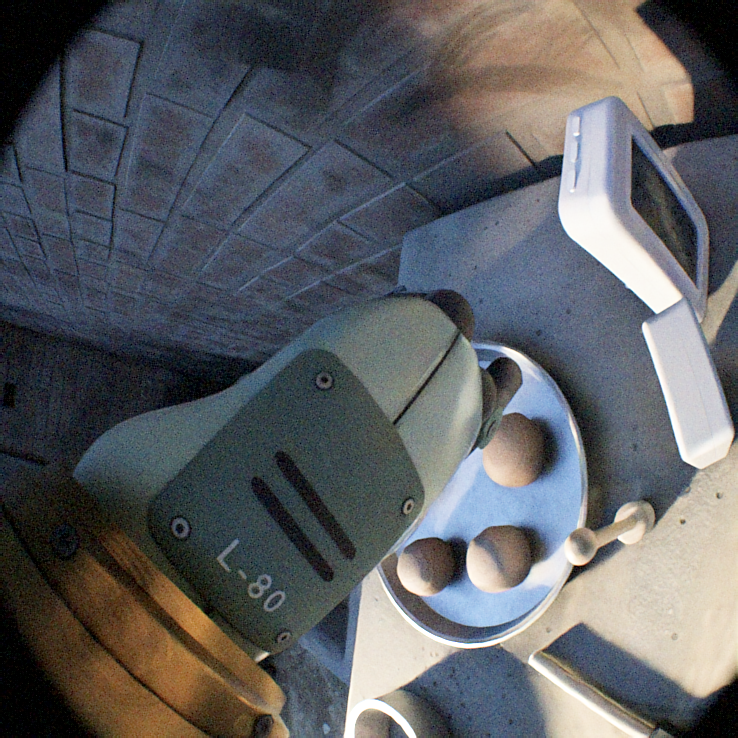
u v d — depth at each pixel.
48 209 0.402
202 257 0.589
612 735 0.152
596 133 0.129
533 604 0.225
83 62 0.179
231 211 0.444
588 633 0.193
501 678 0.228
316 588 0.059
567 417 0.221
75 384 1.813
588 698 0.168
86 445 1.842
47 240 0.505
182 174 0.366
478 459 0.286
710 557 0.147
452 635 0.250
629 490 0.198
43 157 0.282
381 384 0.068
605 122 0.125
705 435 0.086
